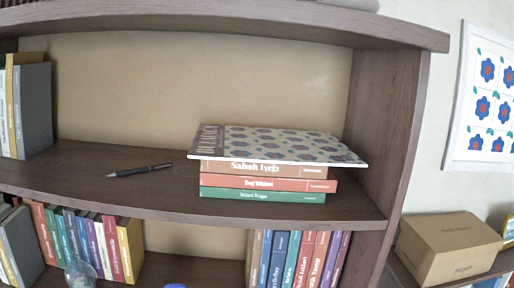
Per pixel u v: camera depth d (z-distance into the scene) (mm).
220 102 710
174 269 738
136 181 531
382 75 539
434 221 785
